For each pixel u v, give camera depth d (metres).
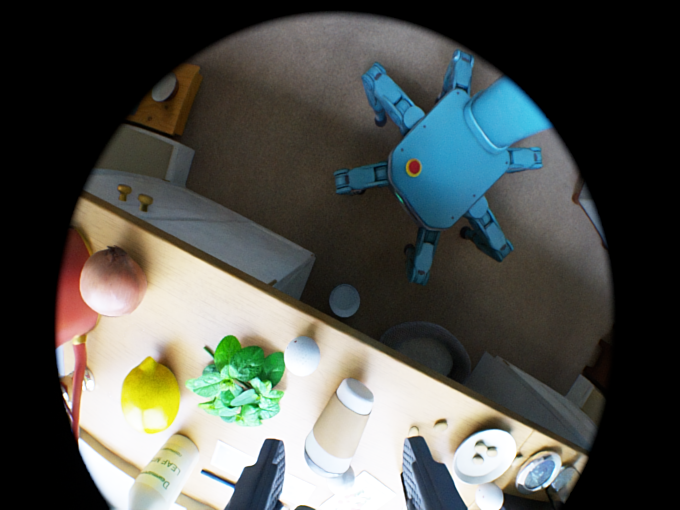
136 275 0.255
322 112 0.879
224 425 0.354
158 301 0.301
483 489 0.352
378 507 0.391
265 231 0.899
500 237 0.764
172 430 0.363
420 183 0.706
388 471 0.369
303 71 0.834
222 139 0.915
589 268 0.997
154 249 0.282
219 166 0.946
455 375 1.086
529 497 0.387
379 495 0.382
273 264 0.513
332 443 0.282
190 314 0.305
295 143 0.916
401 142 0.676
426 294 1.071
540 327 1.094
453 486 0.101
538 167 0.692
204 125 0.898
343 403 0.282
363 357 0.313
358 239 1.015
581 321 1.076
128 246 0.281
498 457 0.346
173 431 0.364
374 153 0.917
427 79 0.825
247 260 0.474
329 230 1.009
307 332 0.306
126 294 0.244
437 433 0.345
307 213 0.992
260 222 1.008
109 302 0.234
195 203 0.743
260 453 0.127
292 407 0.339
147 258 0.285
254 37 0.788
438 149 0.675
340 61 0.819
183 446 0.348
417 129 0.662
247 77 0.842
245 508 0.093
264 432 0.354
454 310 1.088
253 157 0.934
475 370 1.156
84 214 0.269
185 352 0.321
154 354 0.324
